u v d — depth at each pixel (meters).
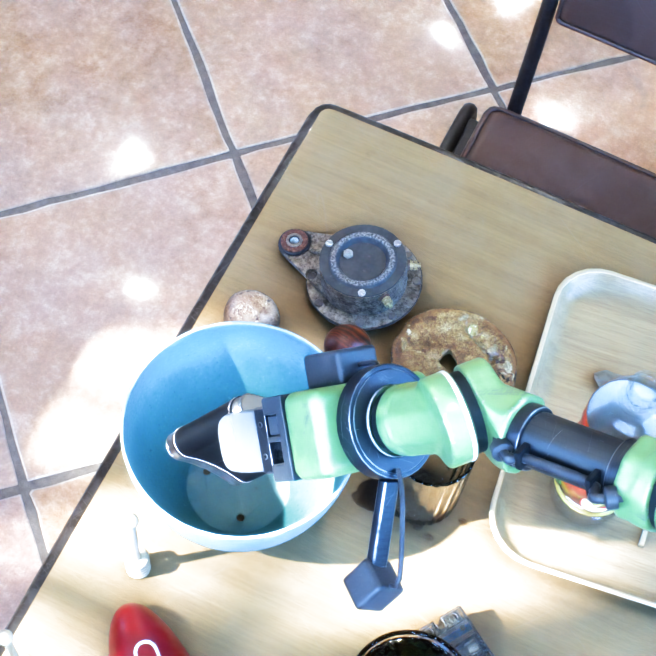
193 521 1.130
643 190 1.647
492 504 1.152
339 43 2.325
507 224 1.306
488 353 1.219
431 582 1.135
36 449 1.946
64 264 2.091
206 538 1.023
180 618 1.109
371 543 0.840
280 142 2.223
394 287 1.208
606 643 1.117
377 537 0.837
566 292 1.261
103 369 2.012
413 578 1.136
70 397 1.987
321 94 2.271
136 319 2.054
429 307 1.259
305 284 1.263
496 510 1.153
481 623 1.121
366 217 1.301
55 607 1.107
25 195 2.146
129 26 2.319
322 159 1.329
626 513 0.707
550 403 1.215
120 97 2.246
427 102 2.278
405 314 1.226
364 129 1.349
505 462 0.745
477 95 2.292
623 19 1.555
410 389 0.809
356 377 0.835
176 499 1.135
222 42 2.312
